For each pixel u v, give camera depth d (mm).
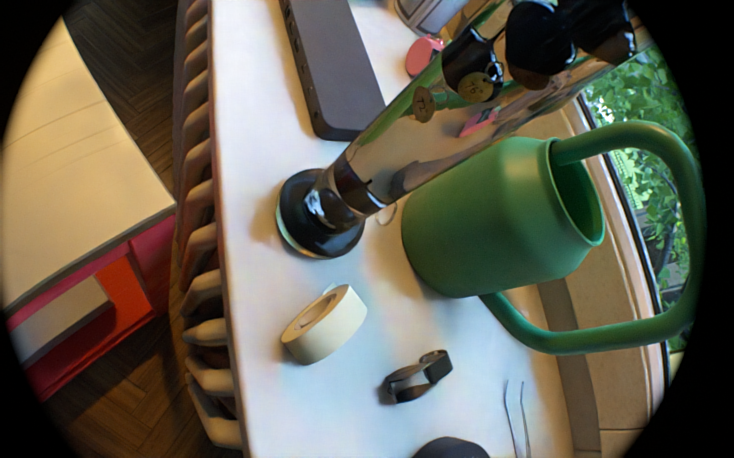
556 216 194
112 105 951
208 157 408
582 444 332
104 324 662
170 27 1147
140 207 167
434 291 294
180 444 774
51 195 144
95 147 163
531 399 320
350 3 376
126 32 1044
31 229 135
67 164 153
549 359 359
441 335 282
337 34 308
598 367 309
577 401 344
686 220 154
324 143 281
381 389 234
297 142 266
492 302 275
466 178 239
